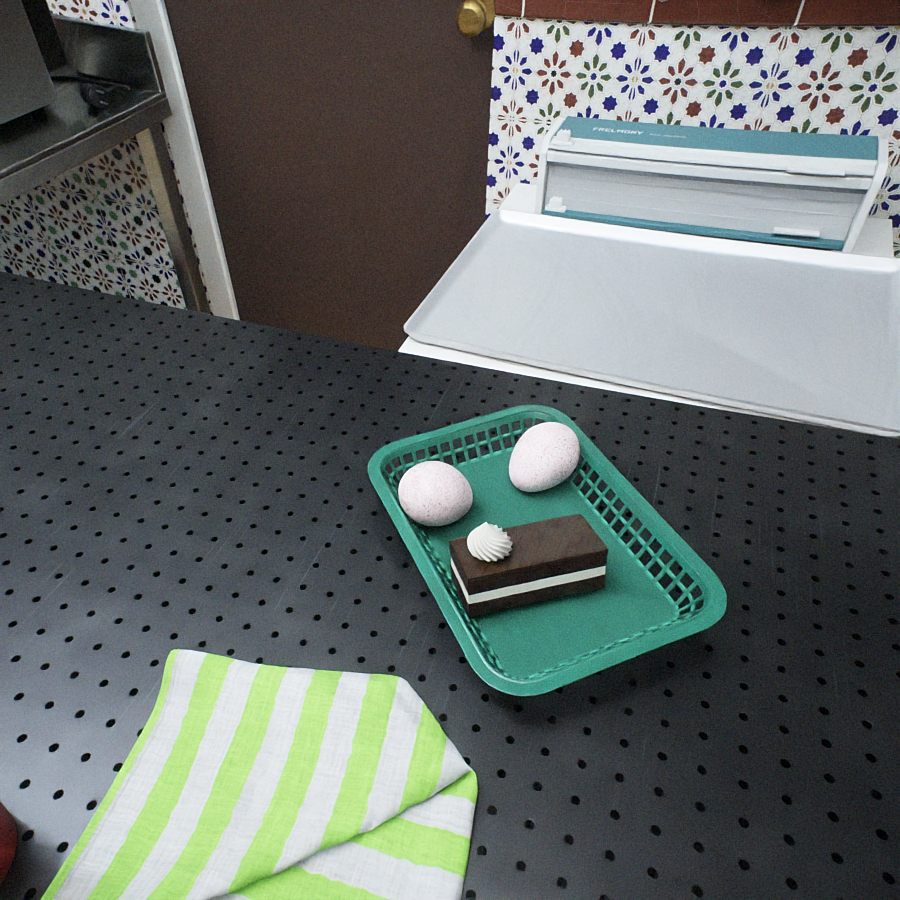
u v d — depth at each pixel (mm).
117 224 1899
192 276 1833
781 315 1077
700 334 1048
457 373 894
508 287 1154
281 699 565
